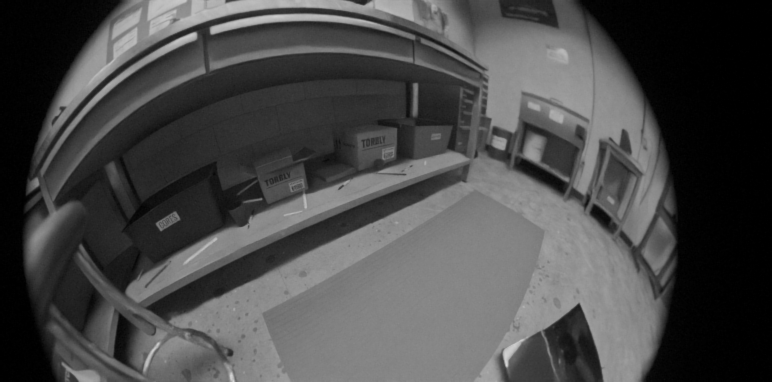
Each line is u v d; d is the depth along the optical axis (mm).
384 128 941
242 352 475
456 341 460
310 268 741
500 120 1678
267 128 978
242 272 741
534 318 437
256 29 229
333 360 464
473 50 1315
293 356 472
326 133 1214
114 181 464
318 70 590
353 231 897
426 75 715
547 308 443
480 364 385
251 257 809
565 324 317
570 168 1019
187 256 547
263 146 1029
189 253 560
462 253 725
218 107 731
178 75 196
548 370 233
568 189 953
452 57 550
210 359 438
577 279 471
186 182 691
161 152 641
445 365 412
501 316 483
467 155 1130
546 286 515
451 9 810
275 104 915
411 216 957
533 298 497
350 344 498
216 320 558
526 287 539
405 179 850
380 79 1040
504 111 1555
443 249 755
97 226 432
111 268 500
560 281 505
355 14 292
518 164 1676
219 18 144
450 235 818
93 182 262
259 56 288
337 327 544
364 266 724
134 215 457
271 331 535
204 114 703
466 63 577
